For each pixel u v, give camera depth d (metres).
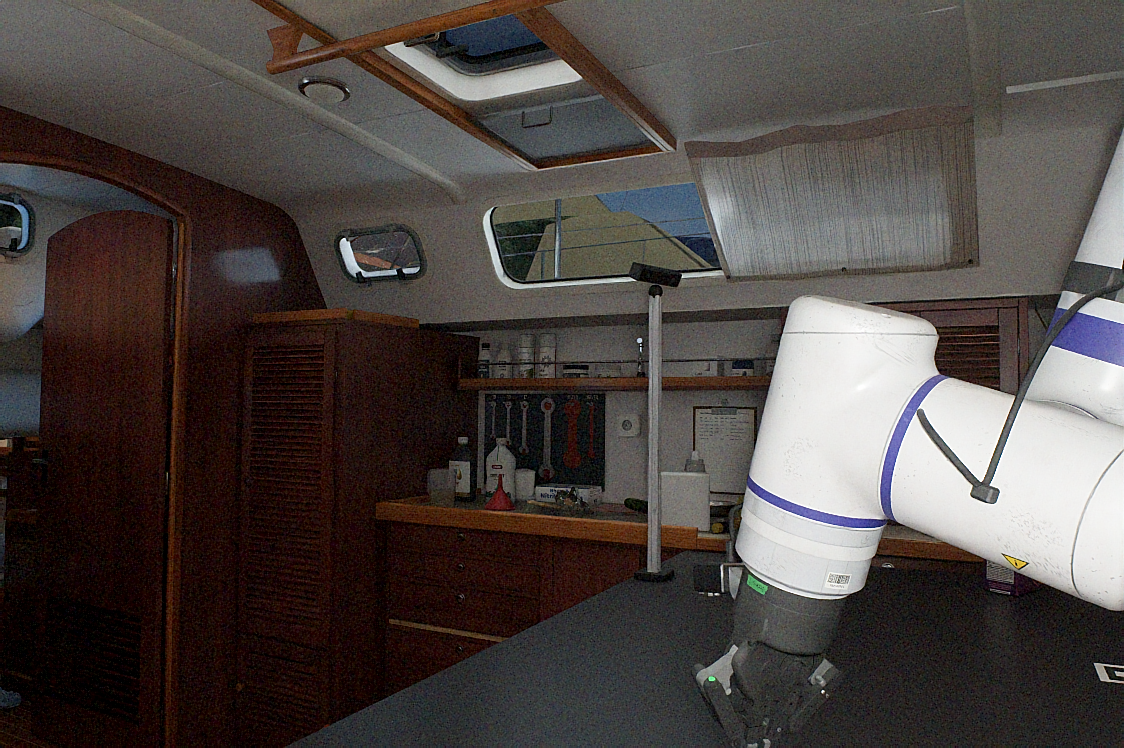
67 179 2.848
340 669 2.659
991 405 0.484
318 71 1.951
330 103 2.070
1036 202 2.066
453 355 3.234
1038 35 1.646
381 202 2.905
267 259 3.019
